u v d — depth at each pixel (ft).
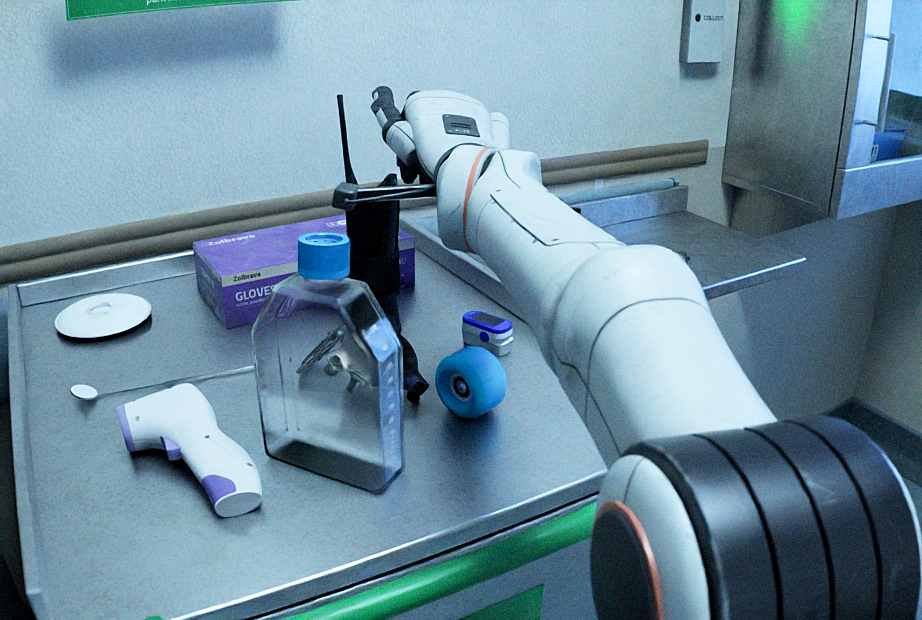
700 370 0.955
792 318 6.372
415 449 2.125
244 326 2.801
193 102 3.242
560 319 1.138
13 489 3.393
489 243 1.627
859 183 4.481
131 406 2.038
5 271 3.031
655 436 0.906
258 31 3.273
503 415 2.289
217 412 2.268
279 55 3.365
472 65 3.897
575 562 2.127
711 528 0.700
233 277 2.716
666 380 0.948
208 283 2.882
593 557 0.890
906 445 7.120
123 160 3.170
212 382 2.428
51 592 1.545
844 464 0.765
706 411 0.893
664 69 4.584
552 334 1.167
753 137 4.902
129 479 1.948
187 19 3.091
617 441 0.999
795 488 0.735
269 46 3.326
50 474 1.941
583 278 1.120
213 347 2.646
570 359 1.127
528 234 1.445
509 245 1.489
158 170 3.269
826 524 0.710
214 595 1.588
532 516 1.950
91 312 2.747
